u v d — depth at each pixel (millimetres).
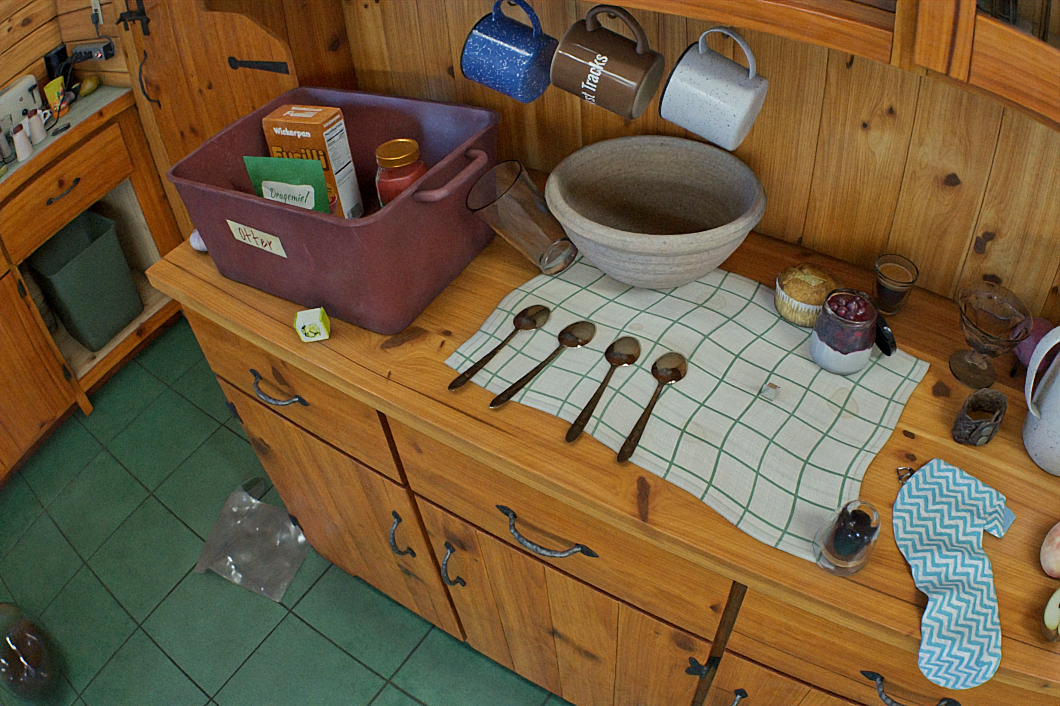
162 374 2209
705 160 960
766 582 645
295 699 1419
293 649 1513
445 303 952
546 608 1022
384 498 1094
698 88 632
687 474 730
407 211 821
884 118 803
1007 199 760
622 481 732
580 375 842
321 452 1126
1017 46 392
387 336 912
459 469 875
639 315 911
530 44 722
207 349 1150
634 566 793
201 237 979
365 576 1492
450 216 912
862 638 643
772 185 964
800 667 745
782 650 741
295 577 1656
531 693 1429
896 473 709
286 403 1025
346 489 1173
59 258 2107
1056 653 512
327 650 1513
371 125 1057
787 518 681
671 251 790
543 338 891
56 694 1338
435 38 1116
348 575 1659
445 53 1126
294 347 908
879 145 831
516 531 850
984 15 402
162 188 2087
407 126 1025
